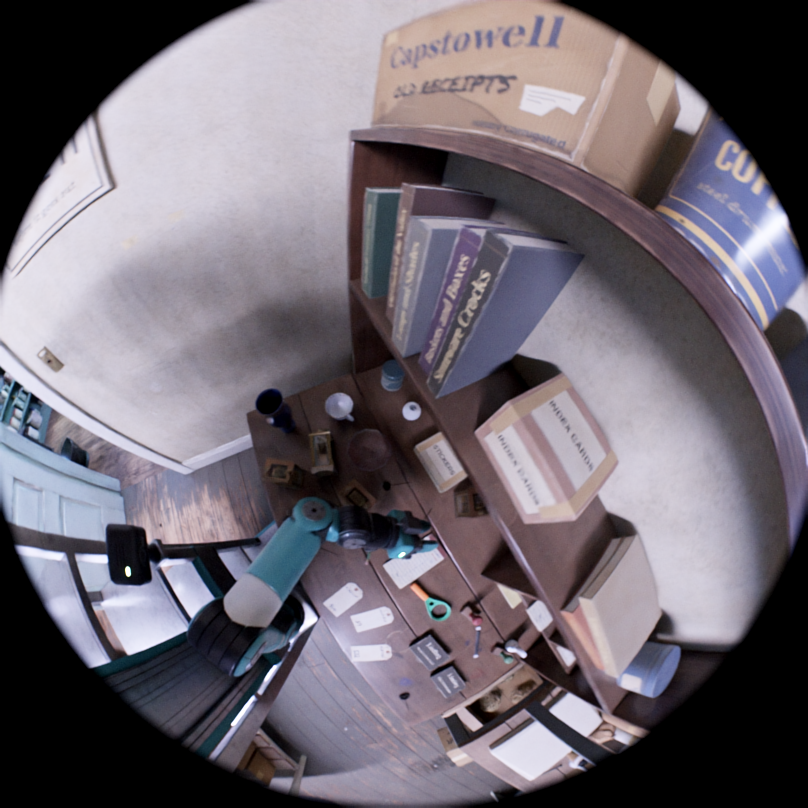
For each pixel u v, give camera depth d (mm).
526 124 75
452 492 651
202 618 121
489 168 258
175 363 586
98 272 204
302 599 455
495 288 180
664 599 144
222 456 1203
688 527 138
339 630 398
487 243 162
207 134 177
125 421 555
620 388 235
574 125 54
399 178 318
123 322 349
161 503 941
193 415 823
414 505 619
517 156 87
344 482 624
